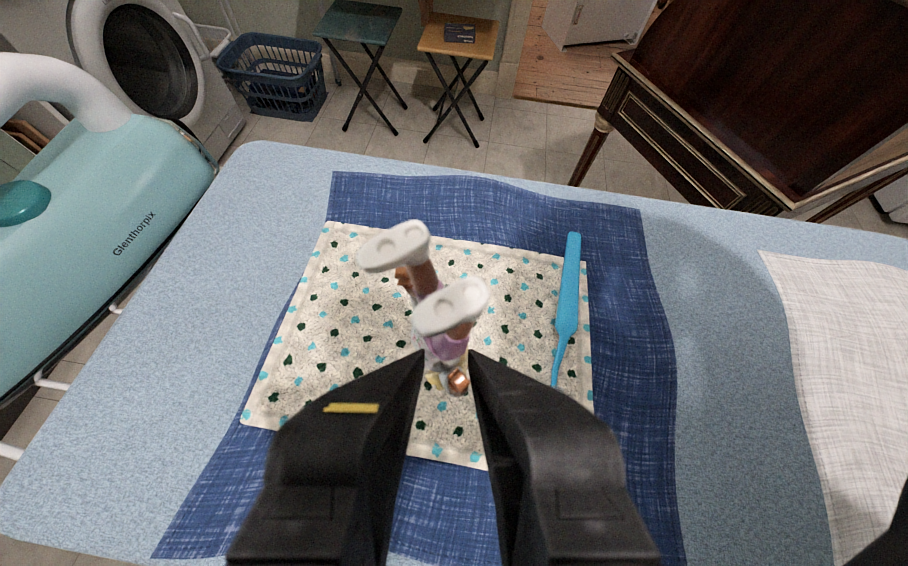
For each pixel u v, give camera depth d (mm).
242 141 1607
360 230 310
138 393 238
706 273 310
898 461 239
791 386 262
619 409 247
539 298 284
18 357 241
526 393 89
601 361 264
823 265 321
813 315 294
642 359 267
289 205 326
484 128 1739
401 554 201
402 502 213
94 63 958
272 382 241
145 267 299
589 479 65
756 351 275
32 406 1013
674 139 694
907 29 396
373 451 73
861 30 428
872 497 227
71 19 915
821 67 471
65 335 261
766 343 279
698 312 290
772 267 317
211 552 197
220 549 198
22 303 235
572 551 54
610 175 1614
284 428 68
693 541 211
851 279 314
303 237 308
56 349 260
